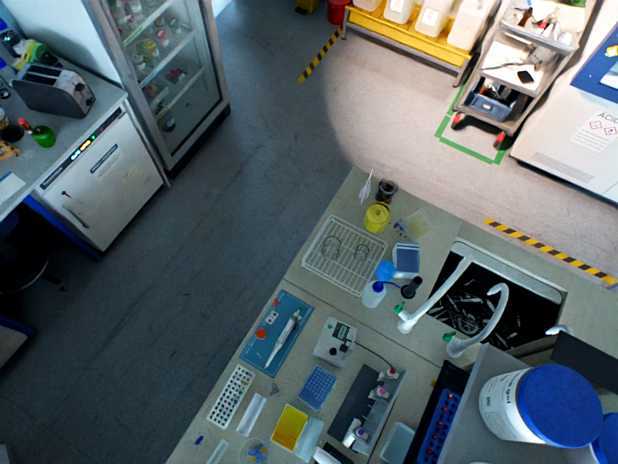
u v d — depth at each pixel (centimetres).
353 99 321.8
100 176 219.9
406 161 298.9
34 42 201.8
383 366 151.7
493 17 304.4
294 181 289.0
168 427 222.2
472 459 82.1
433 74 335.2
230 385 147.1
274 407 144.8
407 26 332.3
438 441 107.5
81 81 185.9
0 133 189.6
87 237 235.1
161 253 263.6
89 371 232.8
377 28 325.8
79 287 252.8
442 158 301.0
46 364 233.7
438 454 104.5
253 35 347.7
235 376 147.9
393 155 300.8
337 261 168.4
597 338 158.5
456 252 175.5
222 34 347.0
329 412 144.7
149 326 244.2
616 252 273.5
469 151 304.2
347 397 146.1
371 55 342.1
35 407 224.5
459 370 115.6
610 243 276.1
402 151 302.5
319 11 362.4
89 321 244.4
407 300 162.4
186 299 251.6
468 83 275.4
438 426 107.2
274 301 159.9
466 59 305.8
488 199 287.6
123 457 215.8
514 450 83.0
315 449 125.3
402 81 331.1
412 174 294.4
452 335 142.3
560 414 68.3
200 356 237.9
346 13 326.7
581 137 252.9
